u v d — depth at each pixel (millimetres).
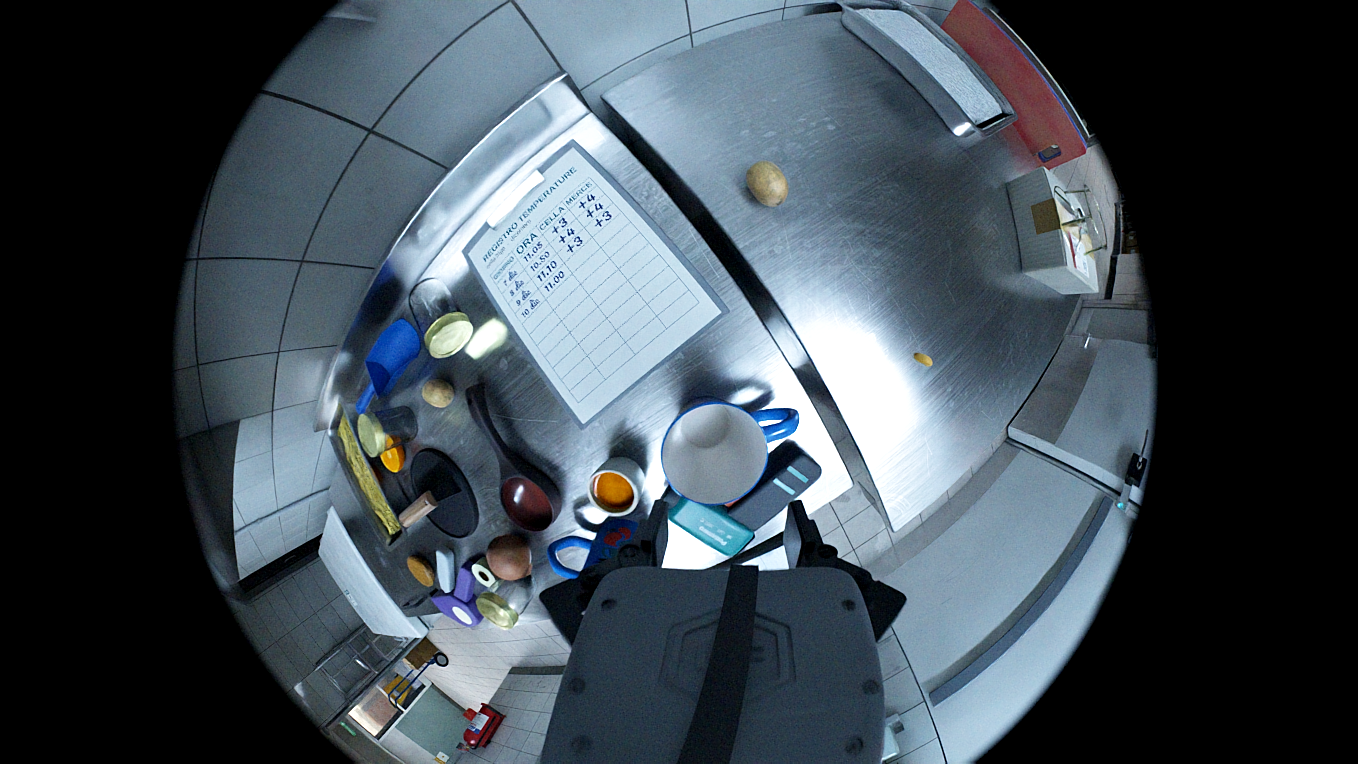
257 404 214
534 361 383
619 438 383
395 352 423
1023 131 193
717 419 358
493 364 398
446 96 194
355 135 142
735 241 317
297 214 141
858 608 73
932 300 286
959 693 261
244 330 133
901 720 337
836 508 1221
